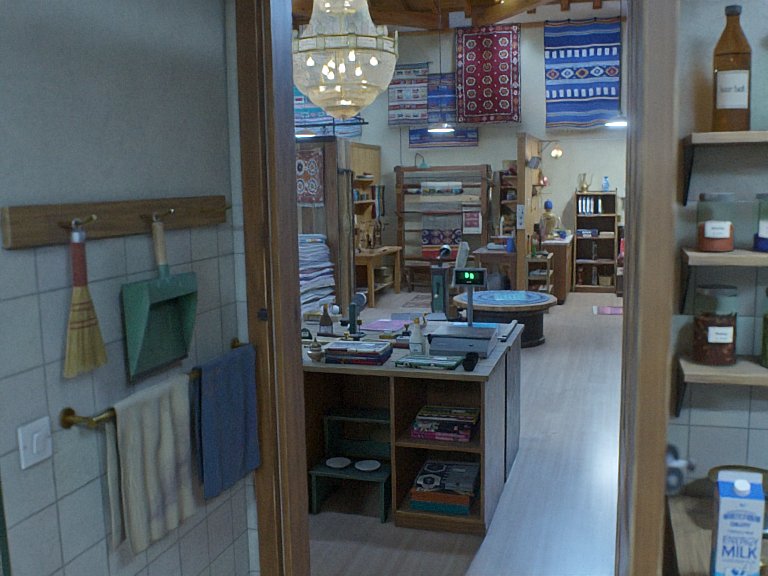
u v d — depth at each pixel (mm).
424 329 4705
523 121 11648
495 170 11873
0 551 1439
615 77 11122
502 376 4072
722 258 1725
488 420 3639
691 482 2031
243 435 2199
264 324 2293
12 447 1469
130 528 1699
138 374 1779
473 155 11941
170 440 1833
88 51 1661
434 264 11667
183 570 2083
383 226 12526
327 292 8546
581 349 7637
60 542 1604
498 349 4018
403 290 12041
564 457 4677
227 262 2298
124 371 1817
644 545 983
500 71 11586
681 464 1021
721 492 1471
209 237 2192
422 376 3577
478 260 9862
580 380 6463
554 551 3485
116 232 1742
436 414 3794
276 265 2303
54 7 1552
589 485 4235
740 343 1948
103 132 1721
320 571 3350
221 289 2266
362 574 3318
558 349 7661
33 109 1506
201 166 2140
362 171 11544
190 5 2059
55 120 1568
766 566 1565
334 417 4037
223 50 2242
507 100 11624
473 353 3714
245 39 2189
